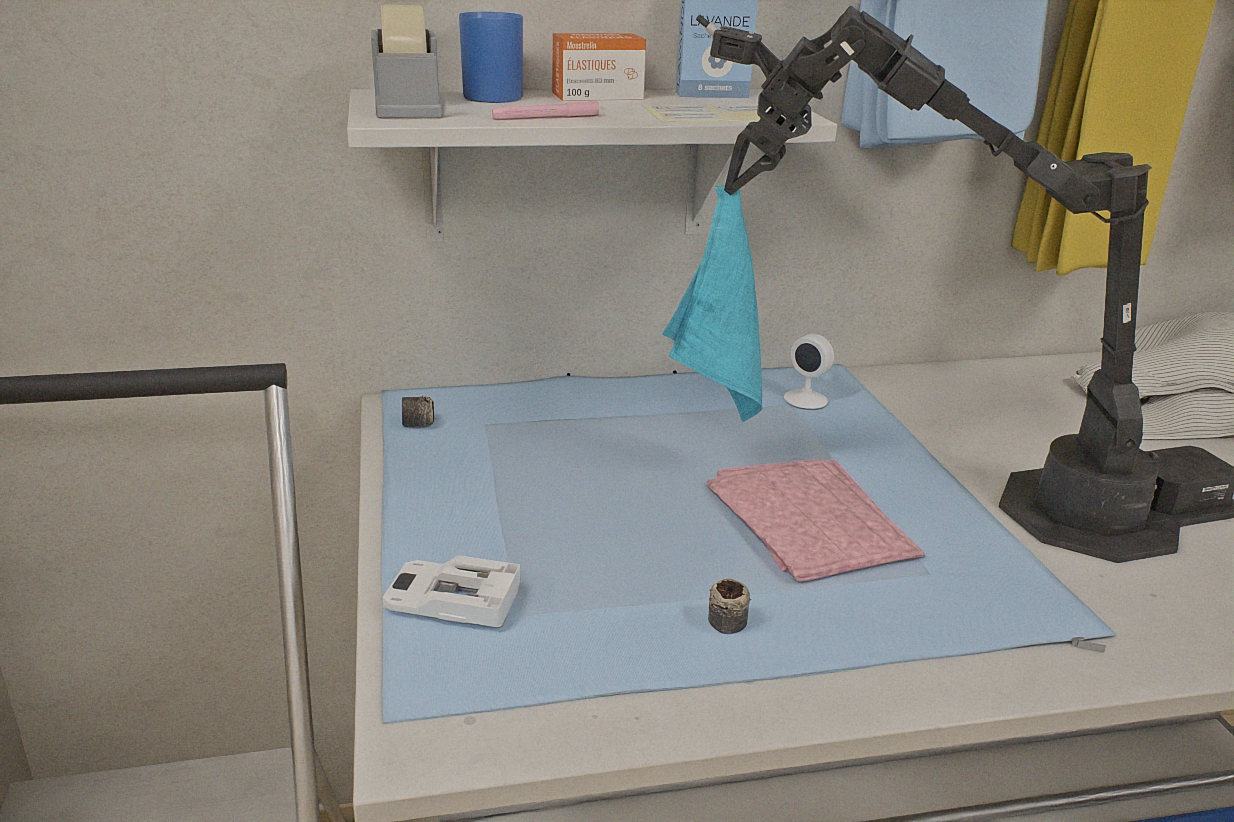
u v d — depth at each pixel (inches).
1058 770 73.25
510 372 63.35
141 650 66.76
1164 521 51.23
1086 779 72.60
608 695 39.36
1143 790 70.76
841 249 64.22
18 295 55.54
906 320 67.45
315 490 64.21
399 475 53.23
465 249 59.35
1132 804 70.76
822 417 60.87
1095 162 45.42
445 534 48.57
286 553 50.61
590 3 54.84
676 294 63.29
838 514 50.19
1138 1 54.59
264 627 67.87
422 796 34.85
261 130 54.32
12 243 54.33
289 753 59.53
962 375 67.11
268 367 49.60
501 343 62.38
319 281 58.47
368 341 60.62
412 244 58.60
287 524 50.52
